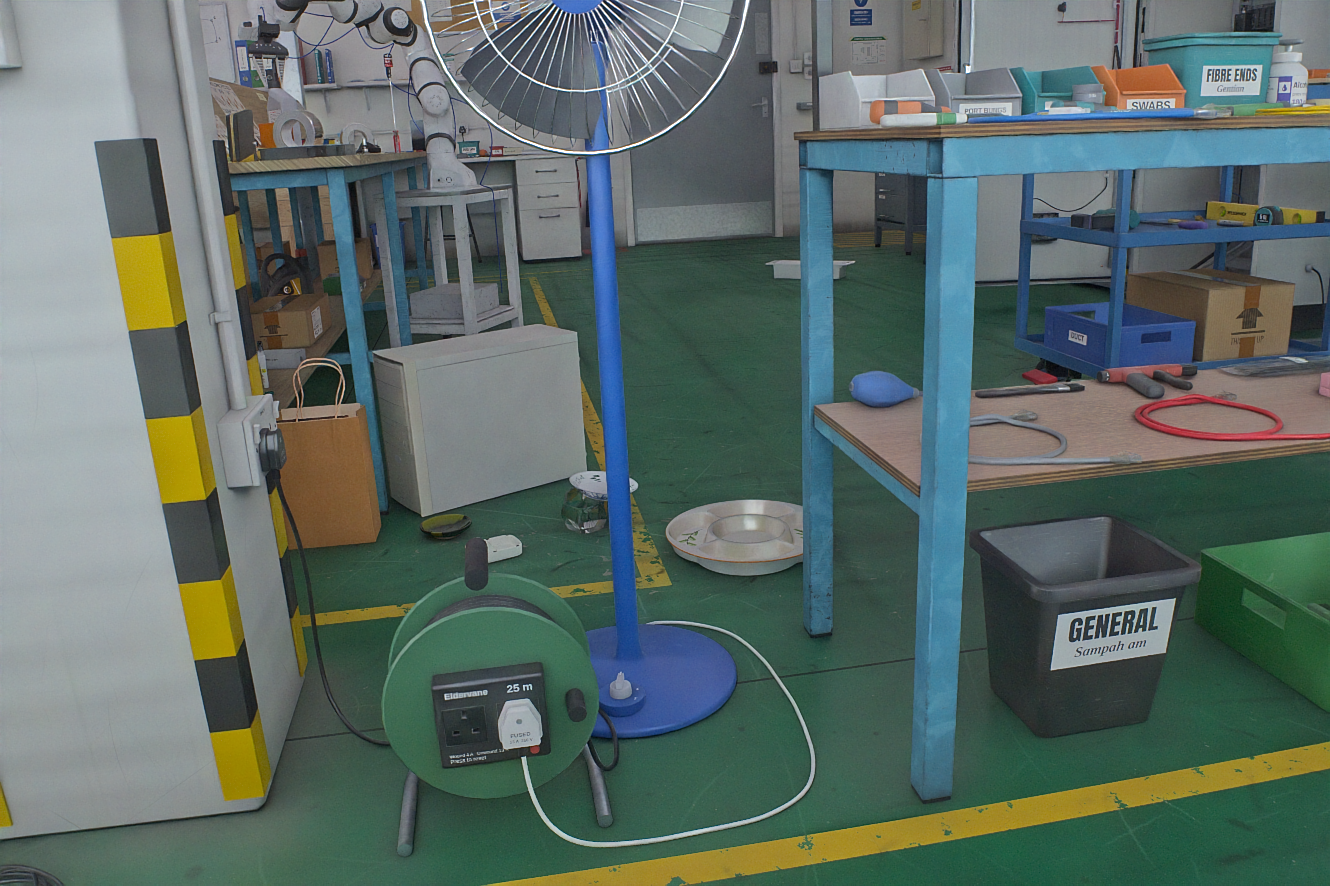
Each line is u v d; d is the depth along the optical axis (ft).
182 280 3.764
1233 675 4.855
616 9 4.249
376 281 16.861
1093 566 4.874
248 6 11.396
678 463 8.509
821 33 4.740
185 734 4.019
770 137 25.940
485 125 24.659
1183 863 3.632
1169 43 4.700
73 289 3.494
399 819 4.122
